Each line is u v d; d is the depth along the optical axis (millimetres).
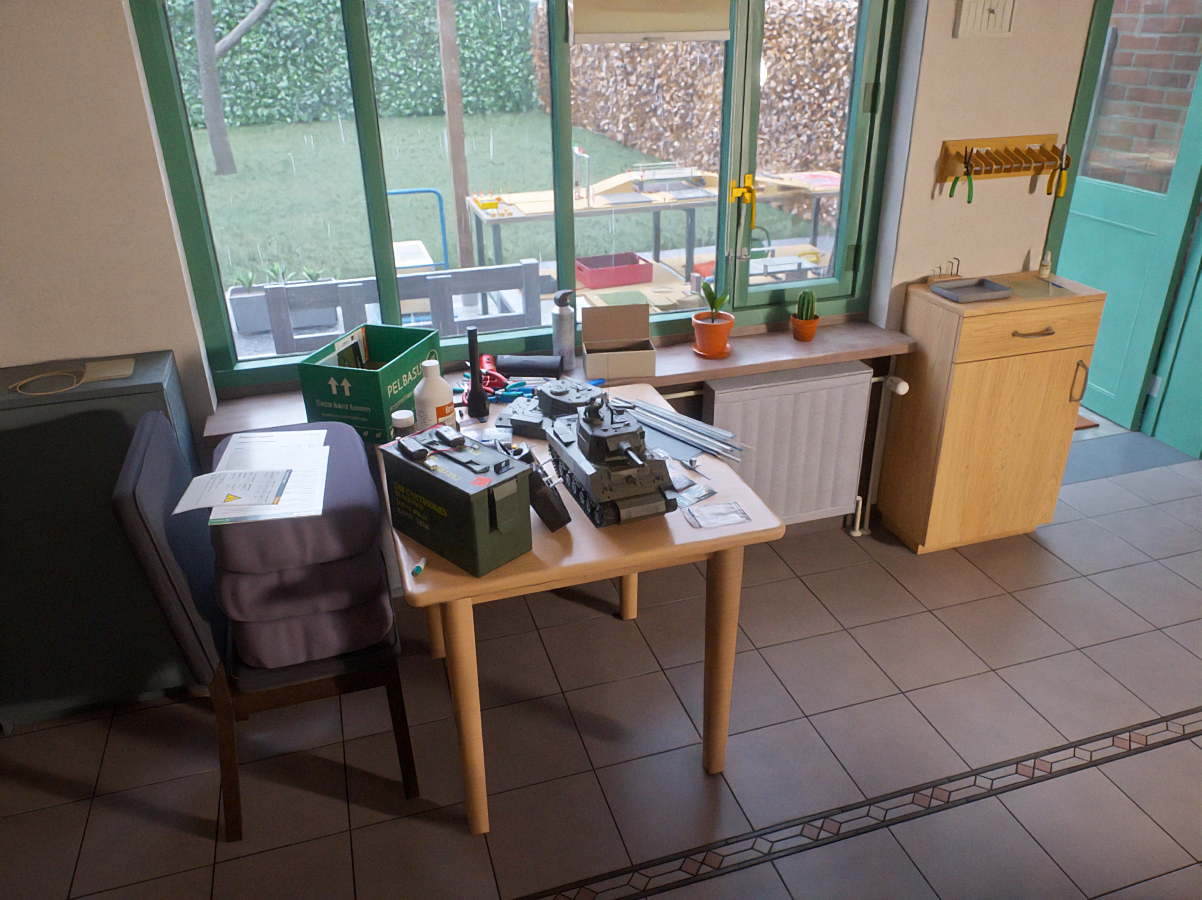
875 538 3243
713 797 2198
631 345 2720
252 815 2170
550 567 1765
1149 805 2156
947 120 2743
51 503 2181
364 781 2260
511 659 2673
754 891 1964
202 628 1870
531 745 2361
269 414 2453
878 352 2866
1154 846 2052
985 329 2749
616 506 1840
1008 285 2917
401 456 1786
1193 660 2623
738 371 2740
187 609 1818
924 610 2857
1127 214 3862
